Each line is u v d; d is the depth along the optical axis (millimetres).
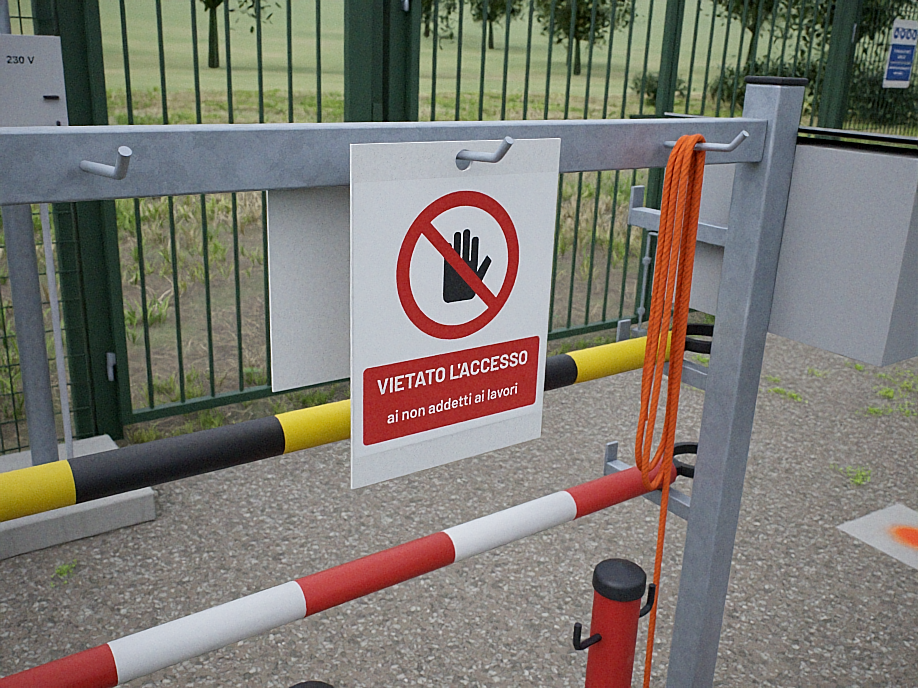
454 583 2466
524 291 843
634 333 4715
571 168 891
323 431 917
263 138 693
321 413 922
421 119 17730
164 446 831
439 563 1069
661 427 3573
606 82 4148
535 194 819
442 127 788
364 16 3324
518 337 855
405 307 767
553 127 862
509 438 885
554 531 2757
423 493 2961
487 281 813
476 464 3185
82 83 2864
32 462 2706
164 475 827
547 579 2503
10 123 2266
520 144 793
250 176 696
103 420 3211
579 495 1202
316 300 796
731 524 1235
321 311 802
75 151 616
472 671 2118
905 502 3036
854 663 2203
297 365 803
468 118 19111
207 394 3721
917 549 2735
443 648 2195
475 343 825
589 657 961
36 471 770
